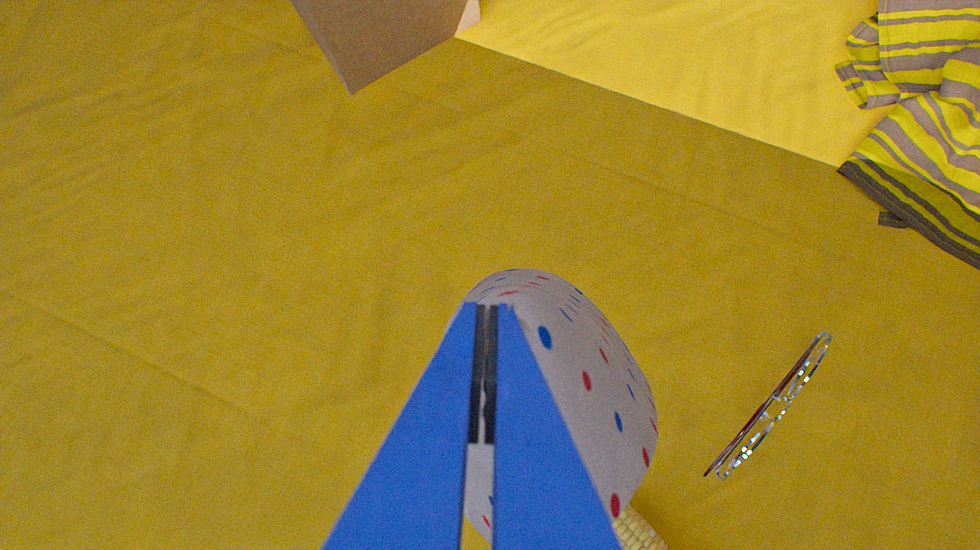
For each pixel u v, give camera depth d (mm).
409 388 590
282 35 708
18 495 588
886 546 527
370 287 620
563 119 656
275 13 717
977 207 599
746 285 595
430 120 666
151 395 606
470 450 227
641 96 657
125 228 656
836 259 596
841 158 623
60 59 720
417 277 620
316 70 693
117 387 610
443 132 661
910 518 531
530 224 626
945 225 593
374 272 624
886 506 535
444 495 101
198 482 580
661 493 550
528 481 105
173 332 621
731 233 610
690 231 613
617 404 208
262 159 667
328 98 682
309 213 646
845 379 566
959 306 576
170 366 612
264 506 570
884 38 633
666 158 636
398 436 114
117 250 650
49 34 731
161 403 603
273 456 582
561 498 102
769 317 585
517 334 149
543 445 113
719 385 572
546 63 675
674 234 613
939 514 531
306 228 642
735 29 671
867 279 589
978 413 550
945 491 535
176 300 630
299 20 712
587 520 98
